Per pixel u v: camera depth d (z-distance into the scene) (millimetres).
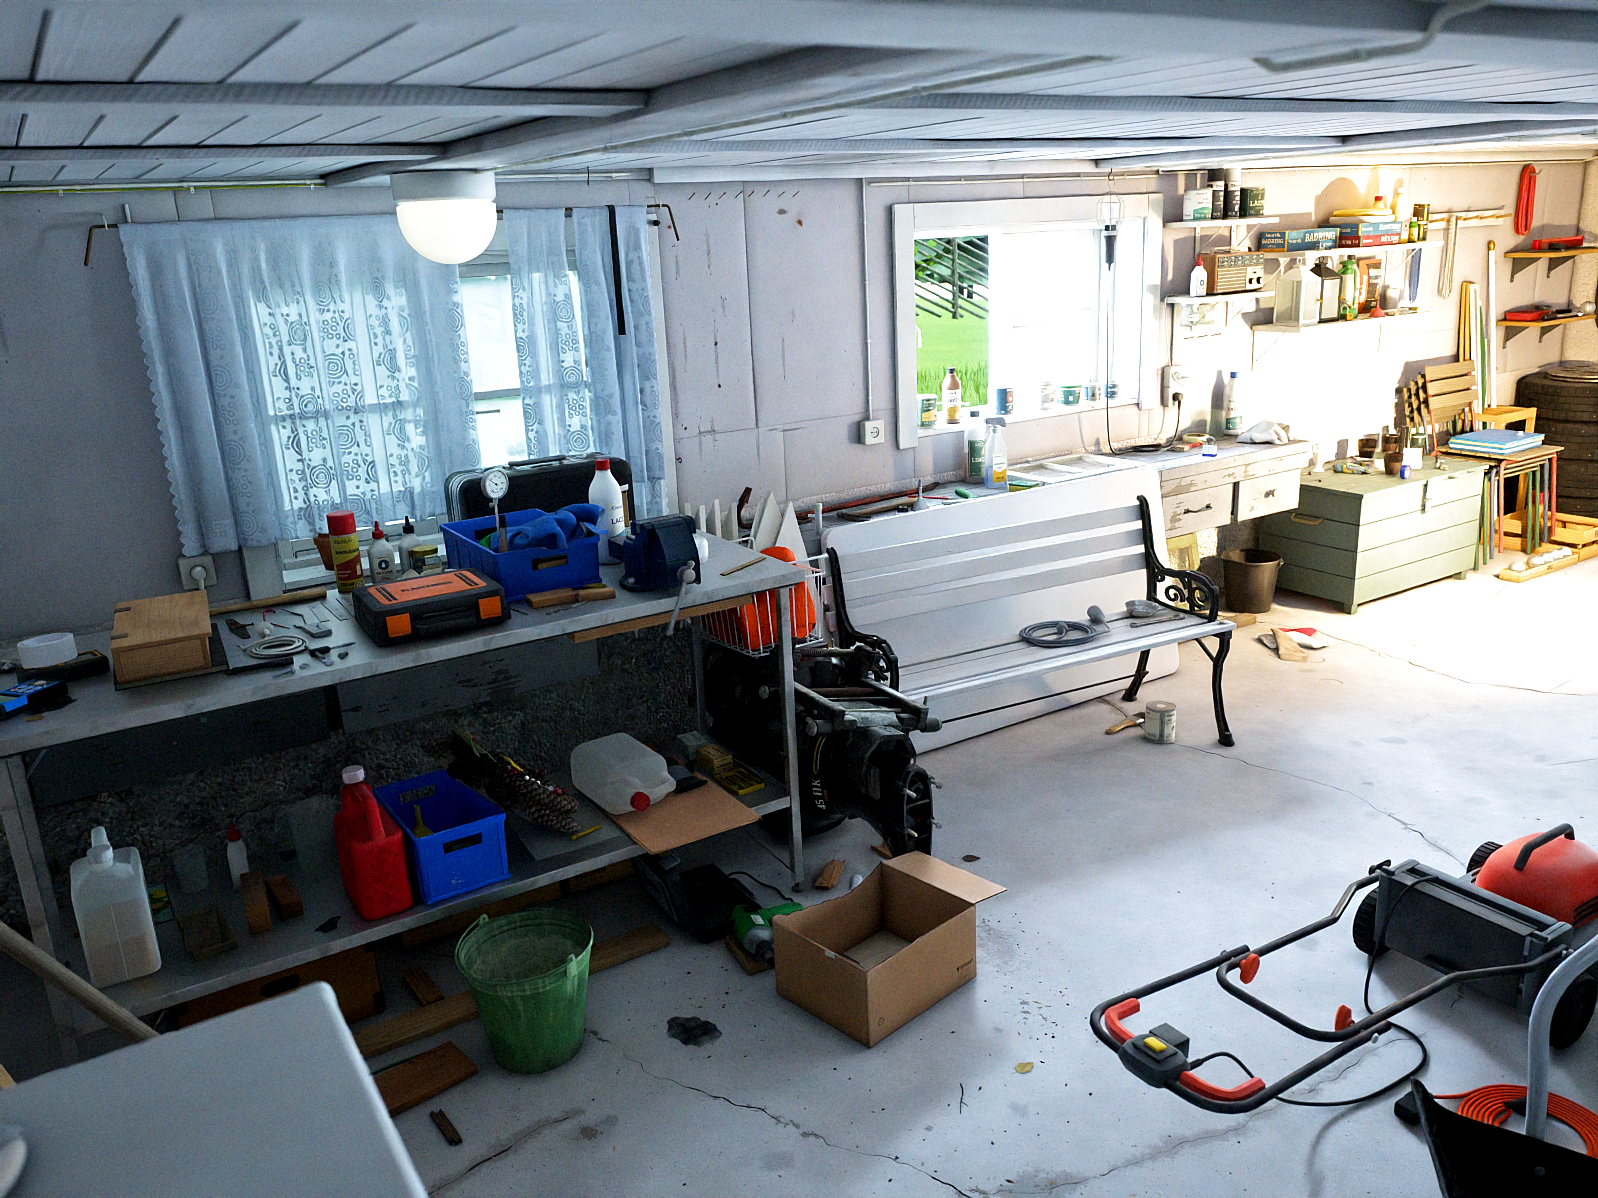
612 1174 2388
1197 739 4209
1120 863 3434
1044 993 2879
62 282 3089
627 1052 2742
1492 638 5027
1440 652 4902
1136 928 3121
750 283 4108
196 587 3377
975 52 1216
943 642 4215
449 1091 2643
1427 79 2111
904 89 1543
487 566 2972
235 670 2537
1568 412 6308
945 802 3844
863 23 765
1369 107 2501
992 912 3223
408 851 2860
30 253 3041
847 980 2711
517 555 2922
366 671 2582
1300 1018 2748
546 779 3451
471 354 3895
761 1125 2499
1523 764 3912
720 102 1597
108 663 2592
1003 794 3877
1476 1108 2442
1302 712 4390
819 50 1350
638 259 3863
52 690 2437
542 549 2953
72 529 3217
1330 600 5602
